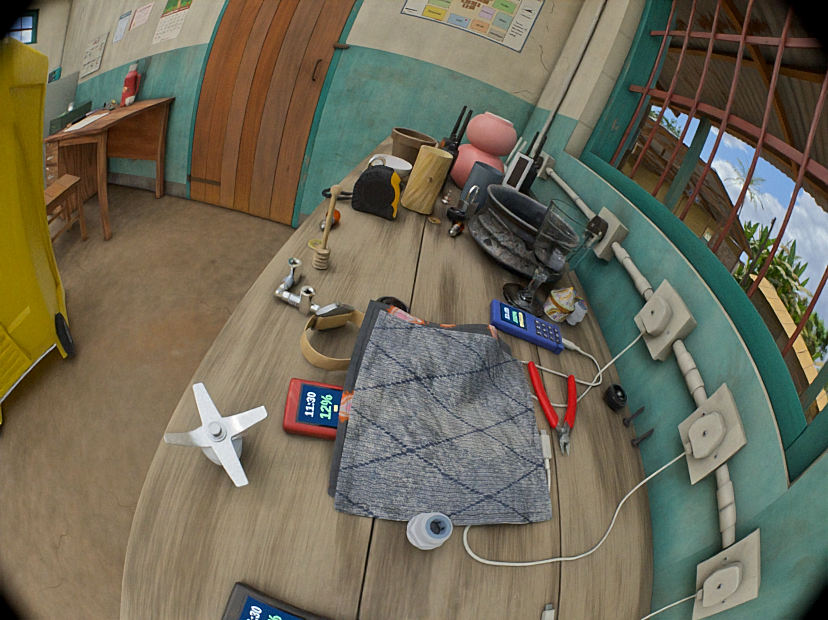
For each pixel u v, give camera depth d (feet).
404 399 0.917
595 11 2.019
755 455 0.454
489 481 0.824
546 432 1.066
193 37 2.960
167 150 4.771
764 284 29.033
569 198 2.575
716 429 0.639
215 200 5.661
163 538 0.423
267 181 5.372
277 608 0.405
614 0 1.464
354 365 0.932
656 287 1.360
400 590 0.563
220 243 5.022
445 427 0.923
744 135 2.649
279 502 0.640
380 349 1.000
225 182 5.380
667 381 1.129
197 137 4.658
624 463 1.057
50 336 1.828
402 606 0.528
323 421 0.797
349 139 4.799
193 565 0.416
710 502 0.587
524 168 2.031
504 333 1.392
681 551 0.580
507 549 0.709
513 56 3.506
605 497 0.911
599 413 1.229
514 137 2.246
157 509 0.469
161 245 4.450
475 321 1.381
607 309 1.763
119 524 1.525
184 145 4.747
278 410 0.818
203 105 4.184
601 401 1.290
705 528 0.532
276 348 0.956
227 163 5.097
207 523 0.519
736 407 0.653
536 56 3.418
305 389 0.844
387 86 4.129
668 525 0.746
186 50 3.154
